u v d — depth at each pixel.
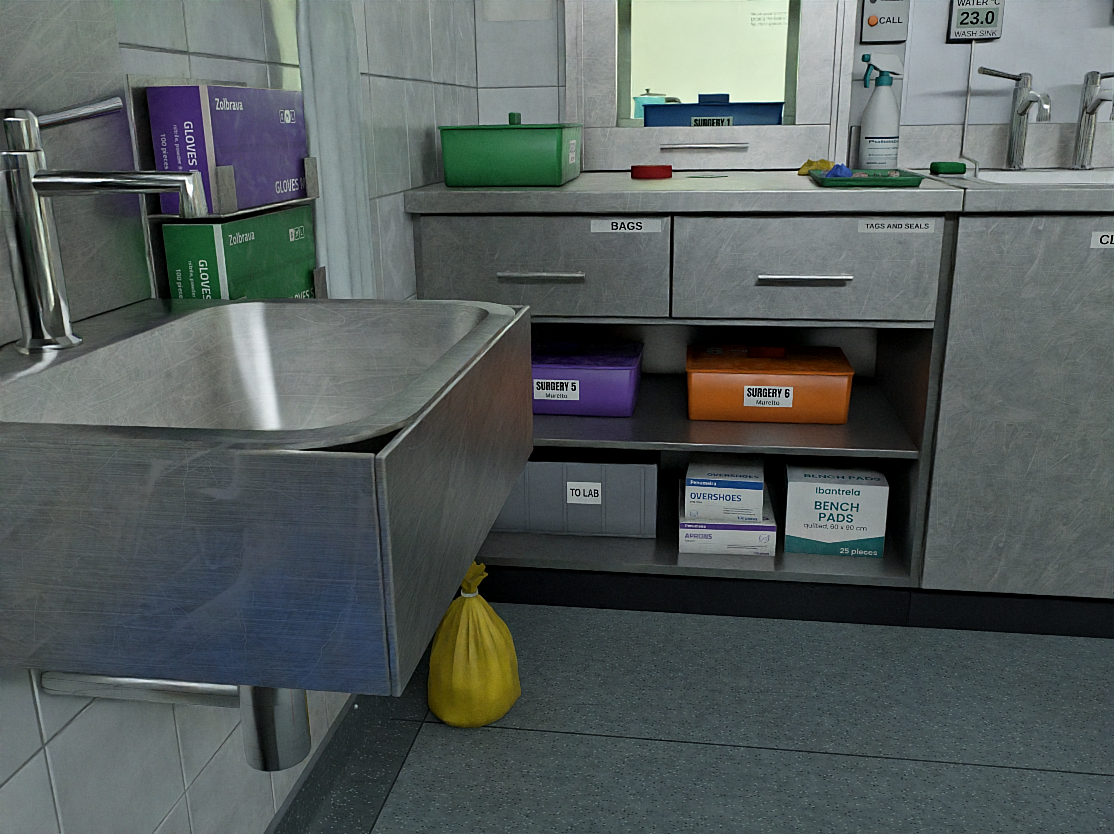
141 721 1.028
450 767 1.637
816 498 2.044
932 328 1.831
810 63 2.250
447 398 0.648
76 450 0.550
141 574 0.567
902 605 2.049
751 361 2.143
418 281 1.946
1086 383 1.790
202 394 0.904
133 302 0.966
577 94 2.338
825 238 1.787
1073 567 1.891
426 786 1.591
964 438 1.852
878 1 2.196
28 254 0.745
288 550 0.548
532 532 2.206
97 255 0.906
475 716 1.719
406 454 0.562
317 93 1.270
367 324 0.942
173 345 0.867
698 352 2.232
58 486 0.558
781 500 2.303
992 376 1.812
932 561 1.931
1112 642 1.988
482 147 1.902
